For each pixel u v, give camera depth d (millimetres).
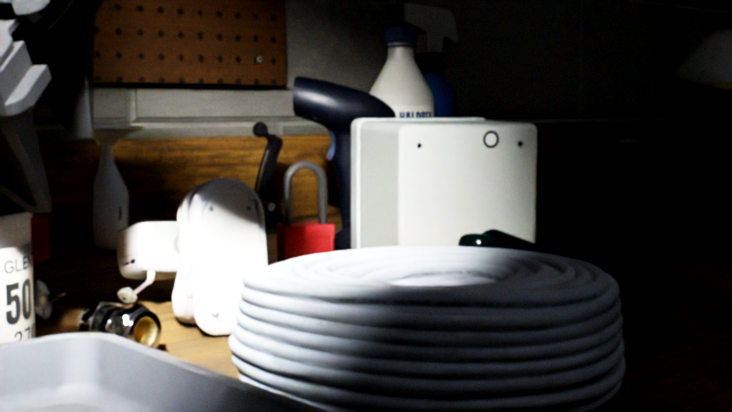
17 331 452
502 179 767
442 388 360
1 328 443
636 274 637
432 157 747
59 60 470
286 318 385
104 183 901
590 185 873
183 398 378
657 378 470
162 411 388
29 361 422
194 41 1126
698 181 897
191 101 1157
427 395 363
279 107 1240
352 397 366
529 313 373
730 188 978
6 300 445
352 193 844
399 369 361
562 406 384
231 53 1159
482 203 764
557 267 447
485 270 463
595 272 435
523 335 366
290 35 1245
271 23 1194
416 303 365
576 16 1615
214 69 1146
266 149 1070
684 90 971
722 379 467
